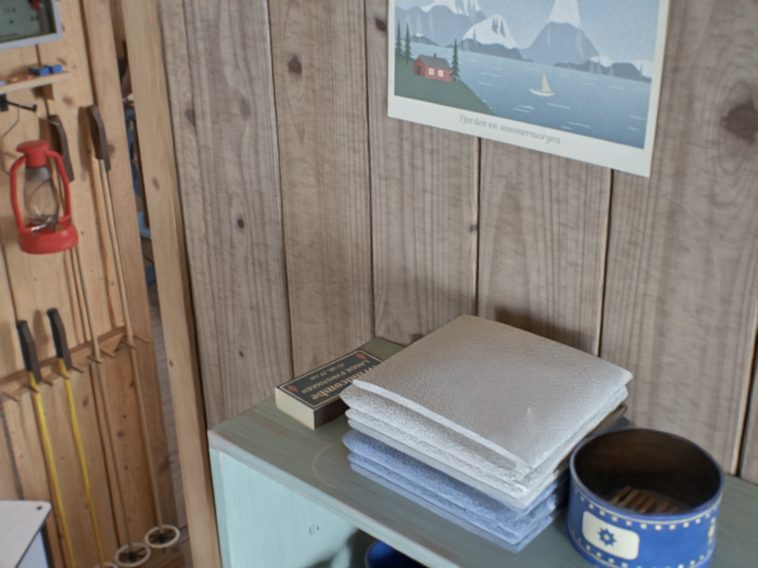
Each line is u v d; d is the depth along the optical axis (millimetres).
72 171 2472
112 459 2891
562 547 834
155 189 1368
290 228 1231
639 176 887
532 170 961
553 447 821
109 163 2548
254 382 1388
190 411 1499
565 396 876
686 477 868
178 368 1481
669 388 939
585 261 955
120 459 2914
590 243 945
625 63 855
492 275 1038
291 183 1202
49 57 2418
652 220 893
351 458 931
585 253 952
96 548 2931
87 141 2558
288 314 1292
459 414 850
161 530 3014
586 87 888
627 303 939
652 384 950
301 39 1111
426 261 1093
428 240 1080
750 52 786
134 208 2705
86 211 2609
